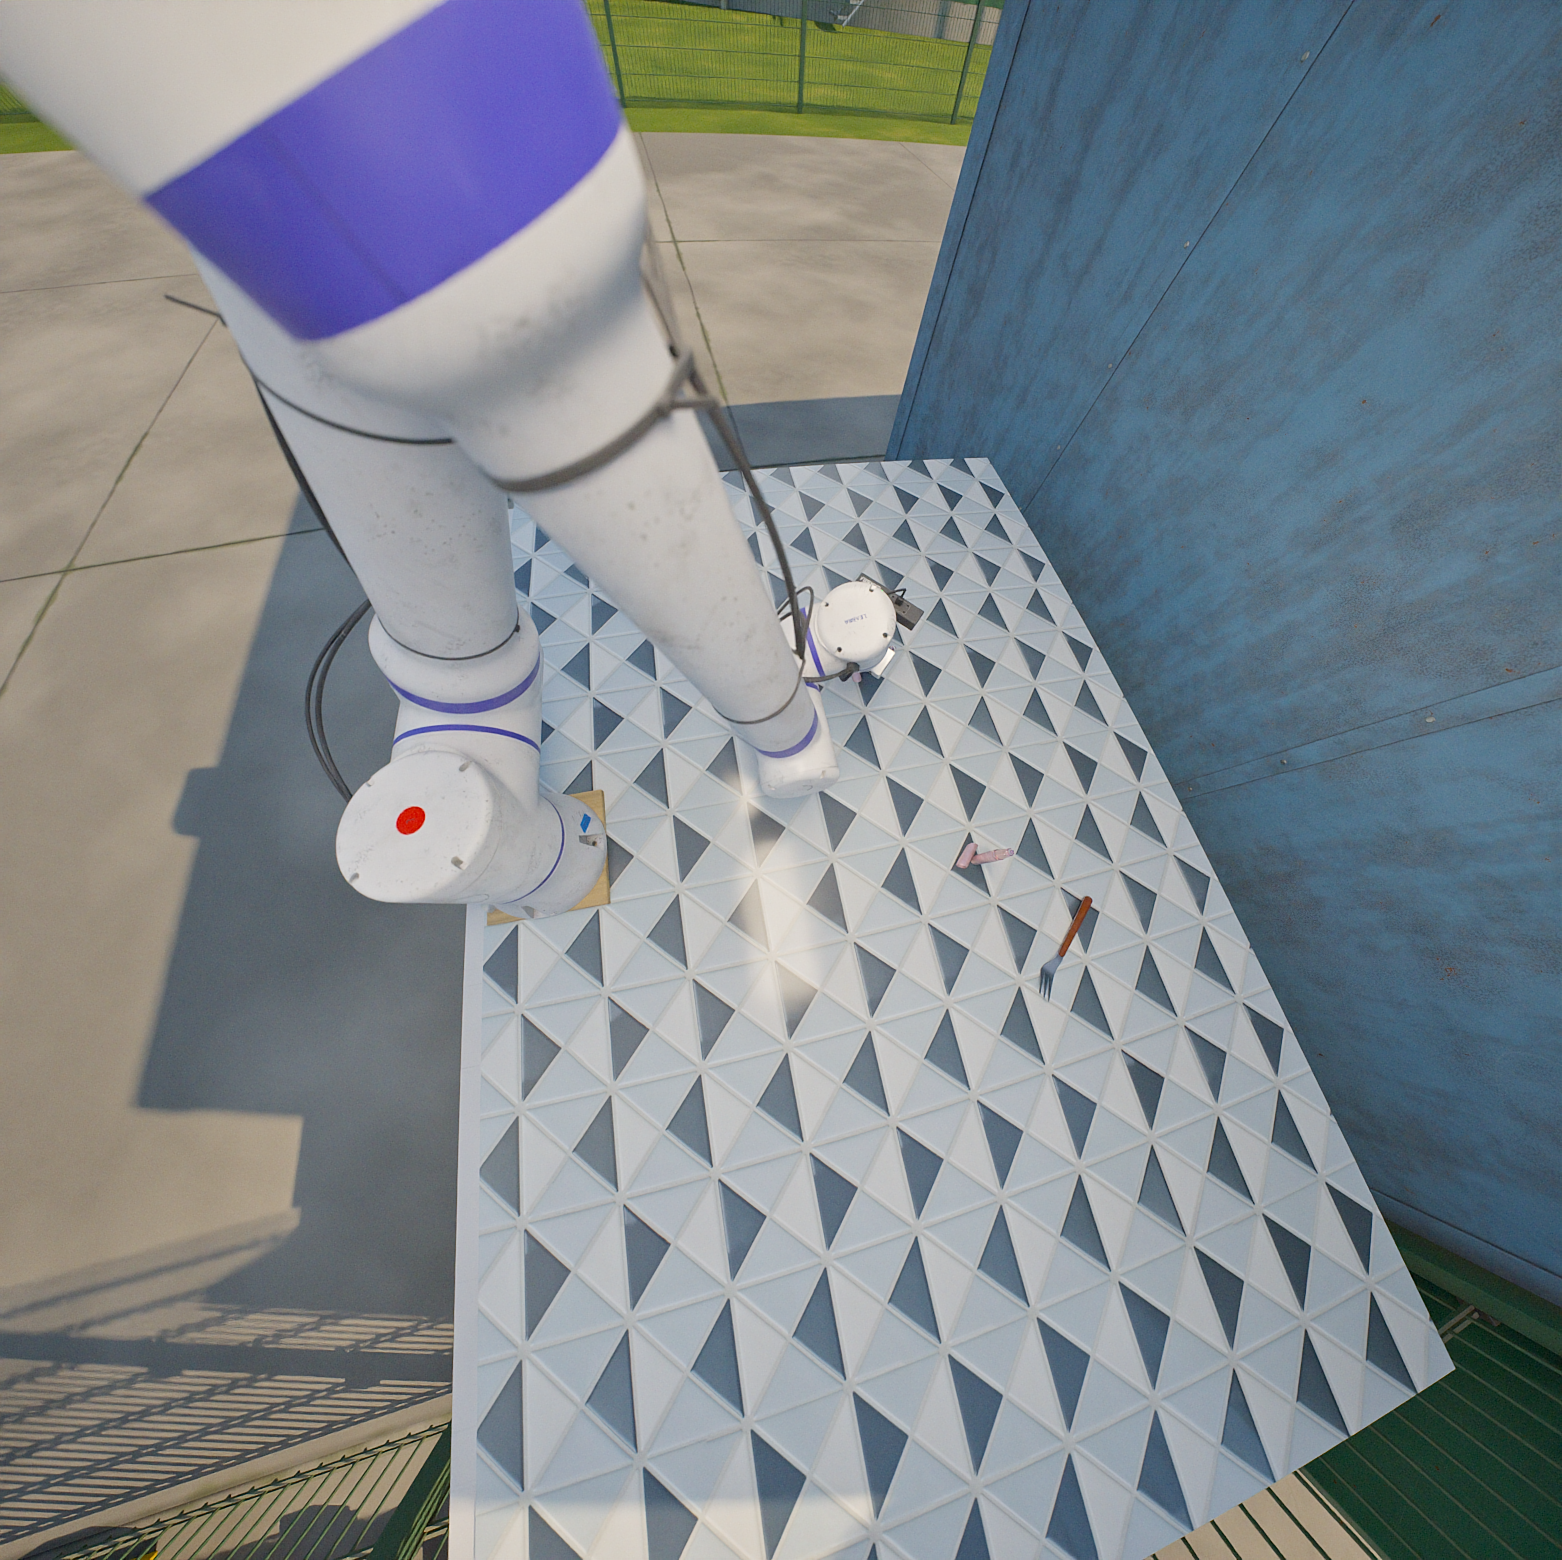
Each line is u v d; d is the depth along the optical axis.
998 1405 0.457
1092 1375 0.471
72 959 1.179
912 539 0.995
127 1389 0.863
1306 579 0.698
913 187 4.335
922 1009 0.622
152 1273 0.942
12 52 0.053
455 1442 0.418
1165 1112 0.585
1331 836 0.733
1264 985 0.662
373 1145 1.081
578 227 0.089
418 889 0.371
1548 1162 0.540
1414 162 0.487
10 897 1.227
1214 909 0.706
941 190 4.368
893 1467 0.432
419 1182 1.059
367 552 0.271
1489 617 0.519
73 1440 0.825
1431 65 0.455
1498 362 0.468
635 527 0.164
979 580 0.960
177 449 2.053
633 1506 0.408
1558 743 0.485
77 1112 1.045
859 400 2.558
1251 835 0.867
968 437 1.477
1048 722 0.828
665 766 0.740
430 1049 1.178
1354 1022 0.741
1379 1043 0.709
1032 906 0.690
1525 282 0.438
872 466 1.091
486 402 0.110
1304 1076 0.613
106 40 0.051
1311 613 0.701
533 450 0.128
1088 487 1.073
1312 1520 0.906
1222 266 0.700
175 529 1.845
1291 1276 0.517
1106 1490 0.433
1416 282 0.511
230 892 1.289
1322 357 0.613
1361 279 0.555
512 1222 0.494
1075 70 0.835
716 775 0.740
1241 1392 0.470
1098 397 0.986
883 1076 0.585
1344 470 0.621
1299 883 0.795
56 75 0.055
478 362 0.096
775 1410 0.445
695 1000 0.607
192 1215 0.990
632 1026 0.588
